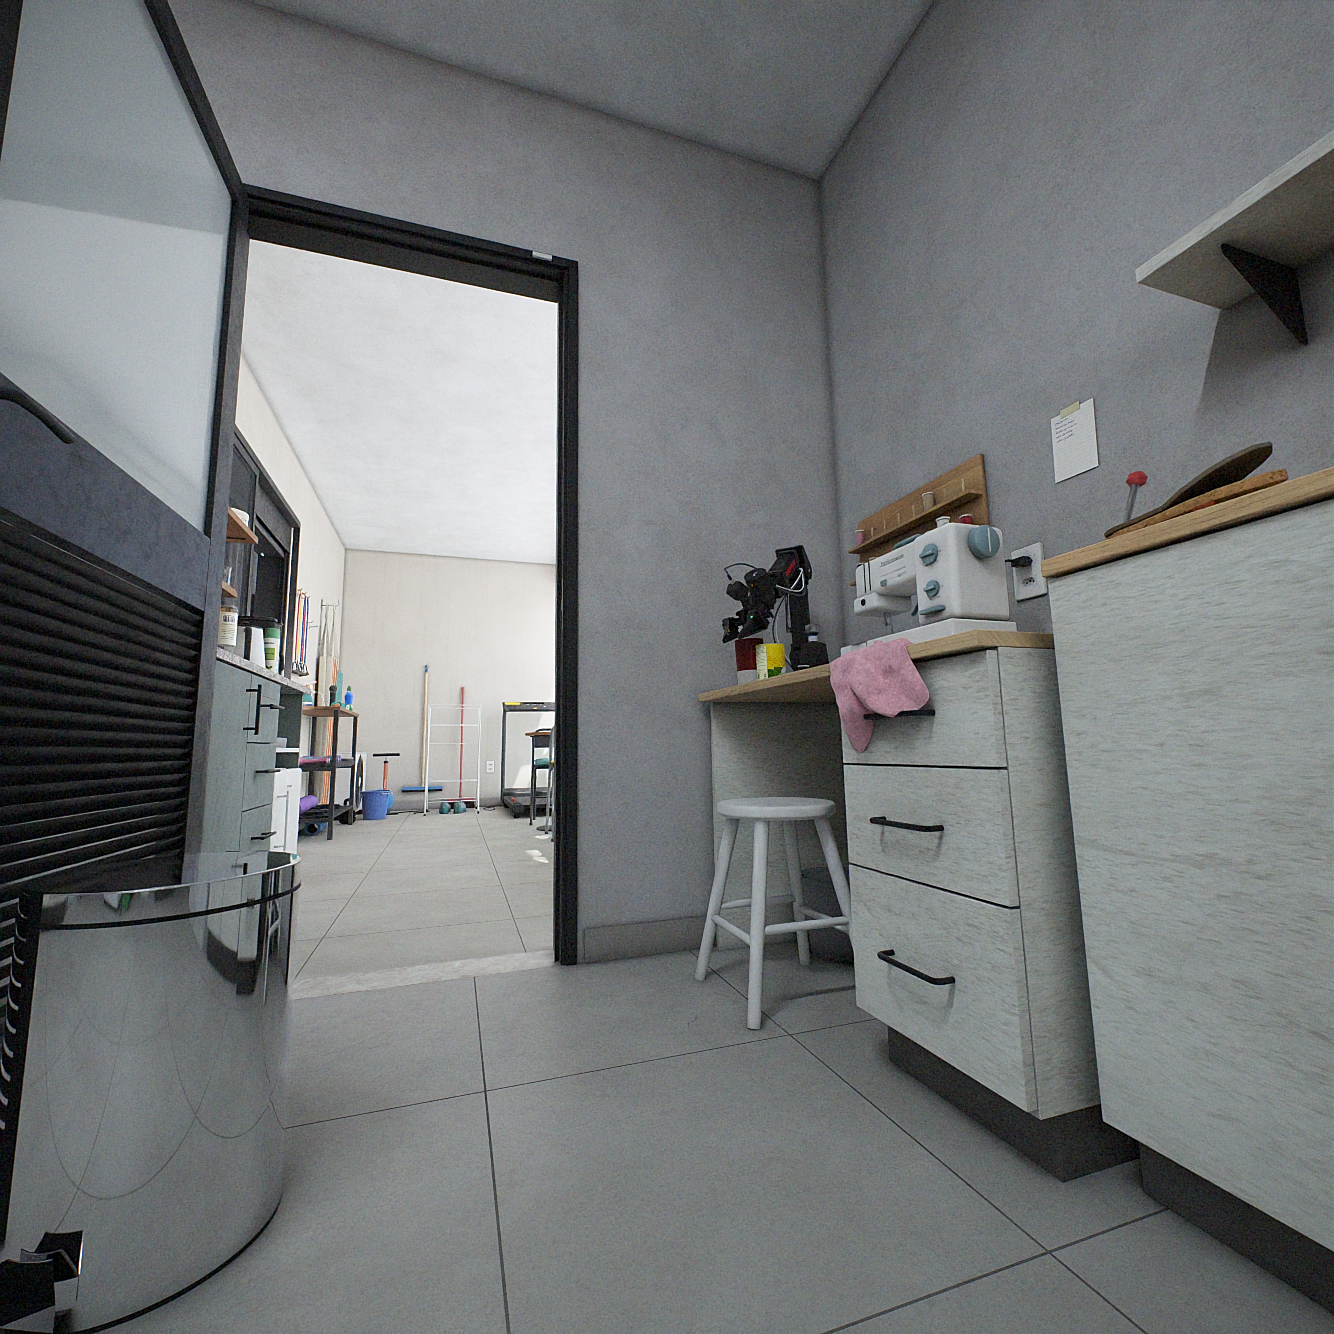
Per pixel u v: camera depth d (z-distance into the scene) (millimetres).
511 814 5885
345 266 2805
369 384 3705
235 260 1643
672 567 2004
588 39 1926
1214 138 1137
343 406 3935
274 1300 686
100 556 1090
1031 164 1506
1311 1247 664
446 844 4048
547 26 1889
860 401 2127
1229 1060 696
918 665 1050
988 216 1626
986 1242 747
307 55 1845
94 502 1070
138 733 1276
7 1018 705
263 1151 788
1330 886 620
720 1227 778
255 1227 772
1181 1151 738
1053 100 1454
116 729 1191
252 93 1780
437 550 6775
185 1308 678
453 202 1930
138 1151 683
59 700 1011
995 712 905
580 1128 987
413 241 1886
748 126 2205
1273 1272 694
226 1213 736
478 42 1928
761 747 1968
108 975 692
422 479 5007
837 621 2178
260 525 3856
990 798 902
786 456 2201
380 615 6680
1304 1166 633
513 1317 660
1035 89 1501
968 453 1668
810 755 2020
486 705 6907
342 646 6522
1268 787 669
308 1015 1433
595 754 1844
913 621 1852
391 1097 1085
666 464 2046
